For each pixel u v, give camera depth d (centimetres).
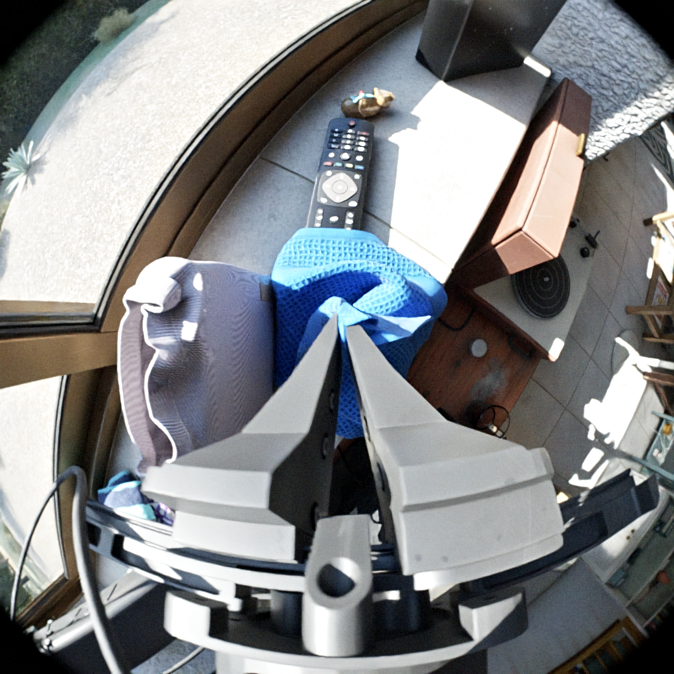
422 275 25.4
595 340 115.8
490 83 24.7
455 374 57.9
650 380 107.8
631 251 111.0
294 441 5.5
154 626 8.4
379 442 5.7
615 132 24.9
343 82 25.4
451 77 24.1
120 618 7.2
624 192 108.1
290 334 25.0
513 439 120.3
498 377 57.6
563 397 118.3
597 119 26.1
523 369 57.4
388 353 25.2
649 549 65.5
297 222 26.8
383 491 6.4
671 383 86.5
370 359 8.1
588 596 86.6
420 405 6.4
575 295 48.1
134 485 27.3
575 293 48.1
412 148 25.9
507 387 57.7
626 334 112.2
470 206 26.1
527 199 22.0
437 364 57.8
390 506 5.6
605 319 114.8
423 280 25.2
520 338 52.7
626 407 117.3
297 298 23.4
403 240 26.6
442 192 26.2
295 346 25.7
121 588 9.6
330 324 10.1
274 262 27.1
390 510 5.6
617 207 109.5
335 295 25.4
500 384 57.7
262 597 11.5
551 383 118.1
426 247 26.6
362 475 57.1
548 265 46.8
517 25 13.7
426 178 26.1
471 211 26.2
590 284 114.1
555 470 120.9
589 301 114.7
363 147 24.0
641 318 113.4
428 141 25.8
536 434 119.8
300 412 6.6
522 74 24.1
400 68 25.0
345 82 25.4
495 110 25.0
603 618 55.9
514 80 24.3
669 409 103.6
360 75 25.3
